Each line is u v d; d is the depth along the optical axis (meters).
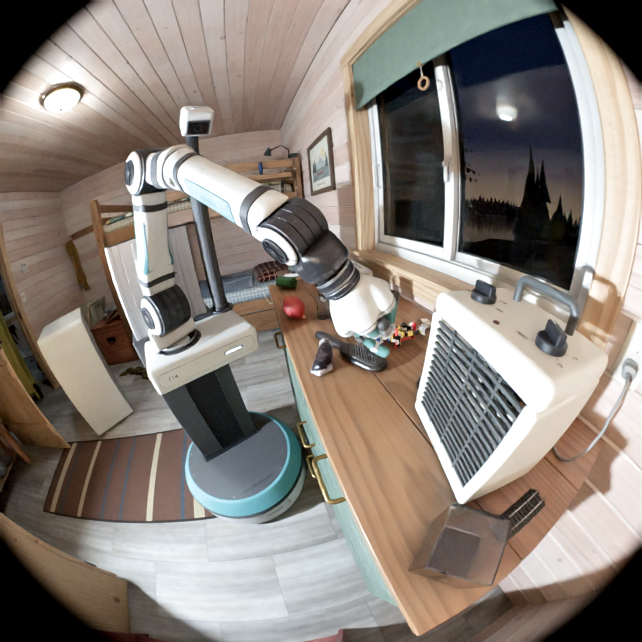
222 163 2.386
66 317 1.033
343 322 0.320
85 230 1.973
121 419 1.255
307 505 0.874
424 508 0.223
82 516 0.518
